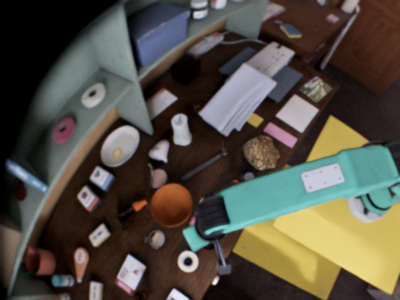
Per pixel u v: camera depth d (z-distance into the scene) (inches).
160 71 30.40
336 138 37.81
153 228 26.89
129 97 21.19
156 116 28.92
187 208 27.31
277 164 31.60
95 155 26.15
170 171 28.35
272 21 34.99
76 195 24.81
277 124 32.62
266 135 31.95
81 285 23.43
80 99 16.42
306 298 60.47
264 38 36.60
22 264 18.80
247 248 58.67
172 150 28.78
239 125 29.76
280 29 34.87
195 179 28.92
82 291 23.34
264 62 31.09
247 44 34.35
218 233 16.54
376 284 35.32
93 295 22.78
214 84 31.59
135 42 14.78
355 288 63.90
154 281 25.99
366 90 77.99
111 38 12.32
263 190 15.62
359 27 54.82
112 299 24.31
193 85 30.84
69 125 15.27
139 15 14.76
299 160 66.03
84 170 25.50
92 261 24.34
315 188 15.38
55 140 14.79
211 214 15.53
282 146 32.20
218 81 31.82
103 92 16.62
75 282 23.24
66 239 23.67
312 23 37.34
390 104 79.87
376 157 15.85
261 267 59.23
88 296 23.48
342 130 38.41
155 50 17.77
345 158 15.34
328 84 36.29
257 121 31.97
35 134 13.86
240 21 31.36
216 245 19.13
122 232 25.88
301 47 34.90
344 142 38.05
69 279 22.22
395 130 77.55
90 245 24.55
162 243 26.42
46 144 15.00
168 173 27.64
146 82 29.32
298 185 15.52
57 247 23.12
